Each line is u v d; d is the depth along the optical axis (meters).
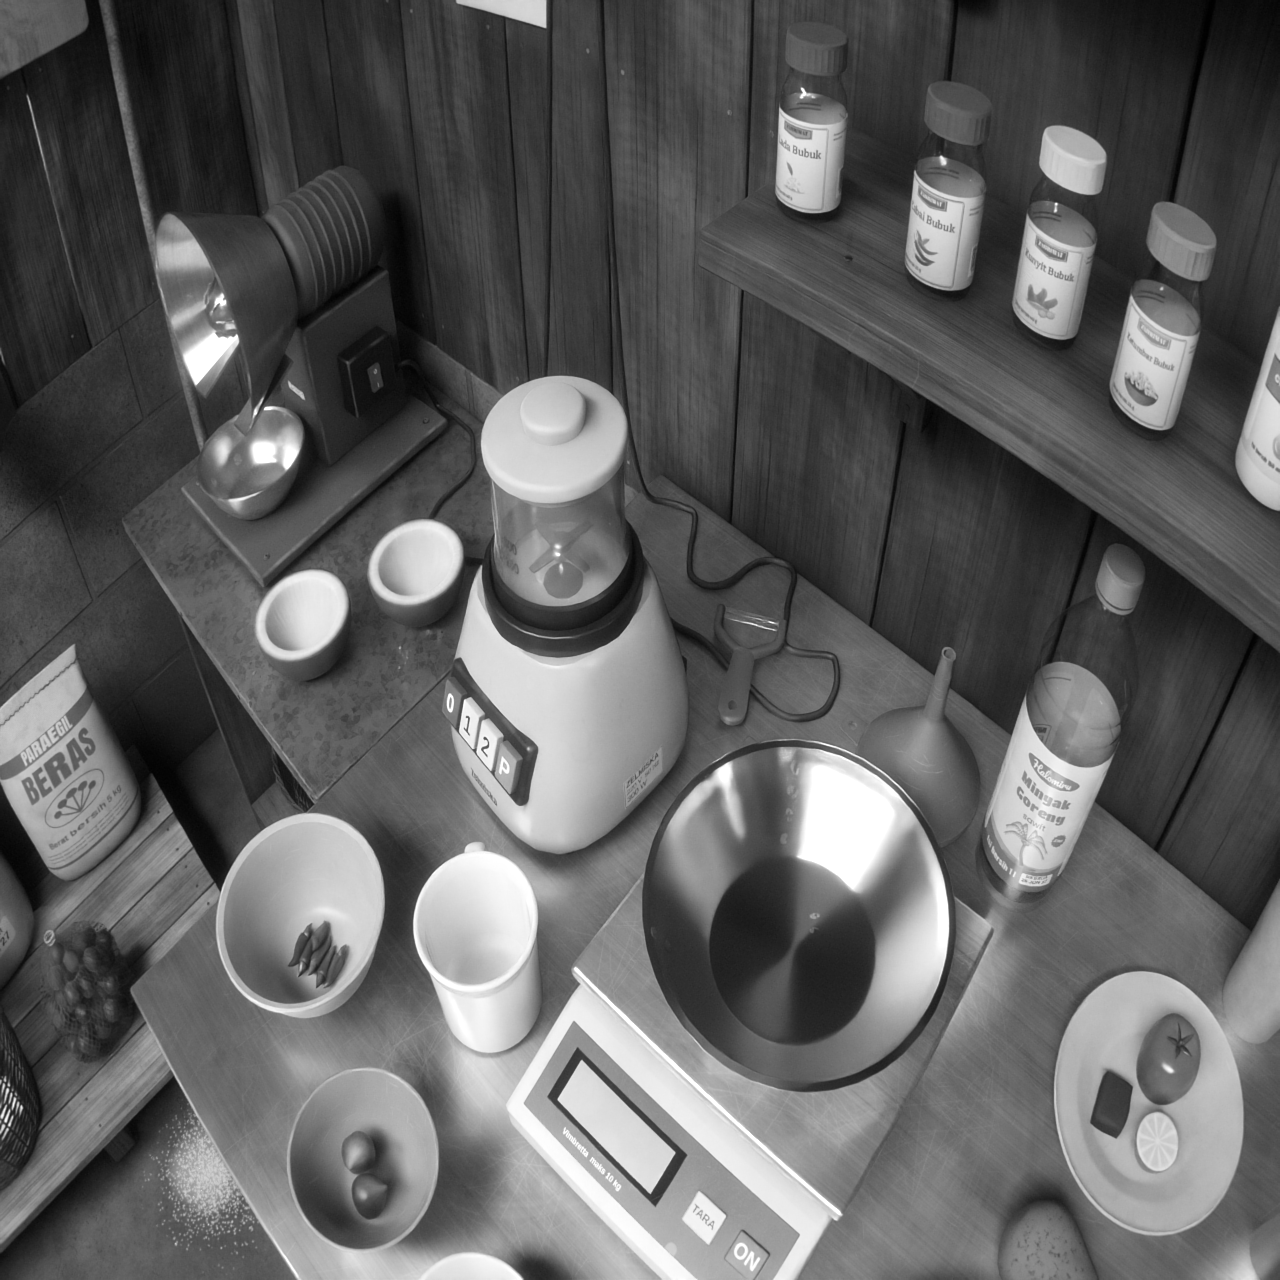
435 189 1.132
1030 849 0.684
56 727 1.411
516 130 0.977
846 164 0.648
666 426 1.021
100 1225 1.295
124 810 1.573
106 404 1.435
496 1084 0.674
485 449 0.654
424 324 1.294
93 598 1.550
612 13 0.808
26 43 1.018
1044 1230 0.534
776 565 0.973
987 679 0.842
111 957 1.343
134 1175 1.356
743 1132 0.580
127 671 1.670
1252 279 0.503
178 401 1.555
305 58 1.213
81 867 1.536
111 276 1.352
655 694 0.759
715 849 0.674
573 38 0.856
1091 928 0.721
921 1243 0.589
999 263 0.570
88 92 1.187
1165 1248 0.557
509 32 0.913
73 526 1.464
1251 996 0.620
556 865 0.782
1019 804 0.675
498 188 1.043
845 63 0.536
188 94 1.329
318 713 1.009
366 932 0.726
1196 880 0.737
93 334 1.366
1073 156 0.443
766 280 0.568
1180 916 0.717
